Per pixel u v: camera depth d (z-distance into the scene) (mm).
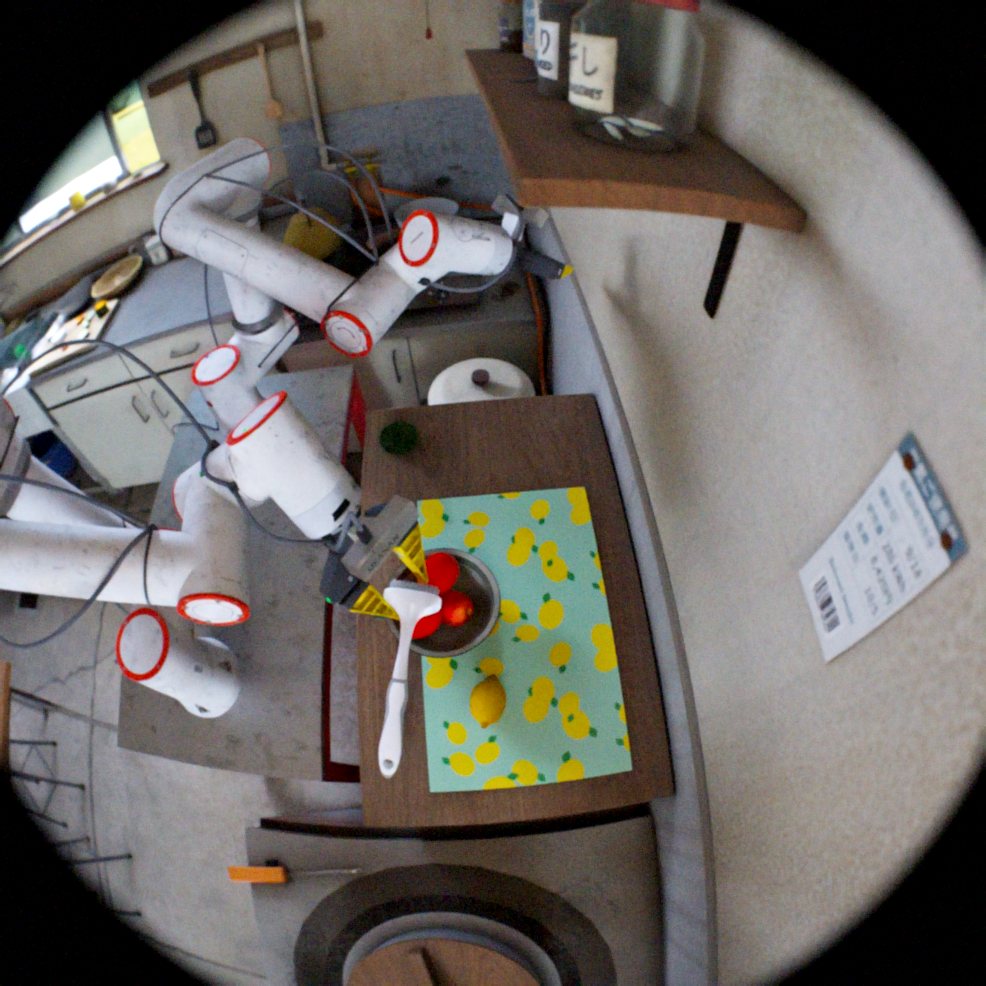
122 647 589
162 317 1190
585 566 768
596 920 592
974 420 147
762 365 359
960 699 151
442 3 852
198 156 1157
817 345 279
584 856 658
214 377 863
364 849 667
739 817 398
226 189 593
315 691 773
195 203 547
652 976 515
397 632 659
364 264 1295
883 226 178
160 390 1365
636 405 710
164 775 1250
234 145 585
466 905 616
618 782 603
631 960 540
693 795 530
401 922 594
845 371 253
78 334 1182
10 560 316
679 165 264
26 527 340
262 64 901
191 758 696
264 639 818
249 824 1197
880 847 183
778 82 207
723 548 471
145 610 621
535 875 644
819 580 303
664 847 618
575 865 650
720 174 262
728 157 288
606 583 756
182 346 1237
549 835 681
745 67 233
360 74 1048
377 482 859
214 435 1062
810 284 269
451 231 564
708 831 466
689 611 569
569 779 607
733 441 431
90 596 377
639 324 647
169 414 1468
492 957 500
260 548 910
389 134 1264
